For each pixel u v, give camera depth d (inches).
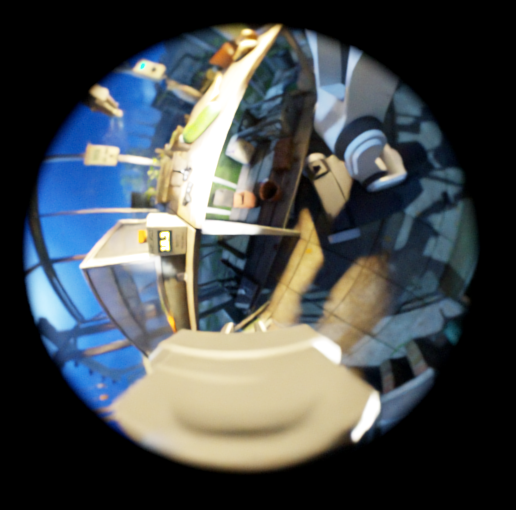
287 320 37.34
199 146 7.98
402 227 12.83
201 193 7.69
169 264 9.93
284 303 37.95
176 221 10.03
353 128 3.57
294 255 34.28
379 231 17.48
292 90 12.01
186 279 11.53
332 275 26.72
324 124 5.29
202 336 2.10
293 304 35.53
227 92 4.75
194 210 8.45
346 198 17.75
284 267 37.00
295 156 19.85
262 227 15.81
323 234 27.72
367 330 18.30
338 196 18.25
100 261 4.68
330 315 26.86
